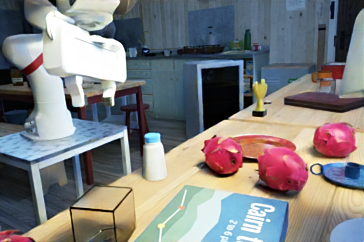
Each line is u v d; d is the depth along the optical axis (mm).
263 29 3943
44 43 436
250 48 3979
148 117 4588
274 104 1498
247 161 822
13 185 2534
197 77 2899
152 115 4603
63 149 1046
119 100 4837
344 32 3463
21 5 4678
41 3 996
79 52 464
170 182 725
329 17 3515
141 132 2927
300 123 1149
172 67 4143
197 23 4429
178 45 4690
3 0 4782
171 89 4232
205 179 729
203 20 4368
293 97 1454
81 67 464
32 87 1141
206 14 4323
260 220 469
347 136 777
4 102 4757
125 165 1314
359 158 802
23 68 1101
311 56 3704
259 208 502
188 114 3308
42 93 1135
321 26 3527
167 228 462
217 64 2925
